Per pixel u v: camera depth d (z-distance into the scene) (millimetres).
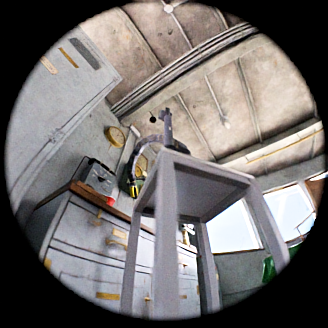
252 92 1643
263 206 421
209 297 480
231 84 1591
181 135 2091
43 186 756
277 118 1871
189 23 1190
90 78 761
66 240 414
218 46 1240
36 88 437
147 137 1004
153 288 202
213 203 641
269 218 391
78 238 451
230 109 1809
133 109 1778
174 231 260
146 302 542
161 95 1555
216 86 1614
